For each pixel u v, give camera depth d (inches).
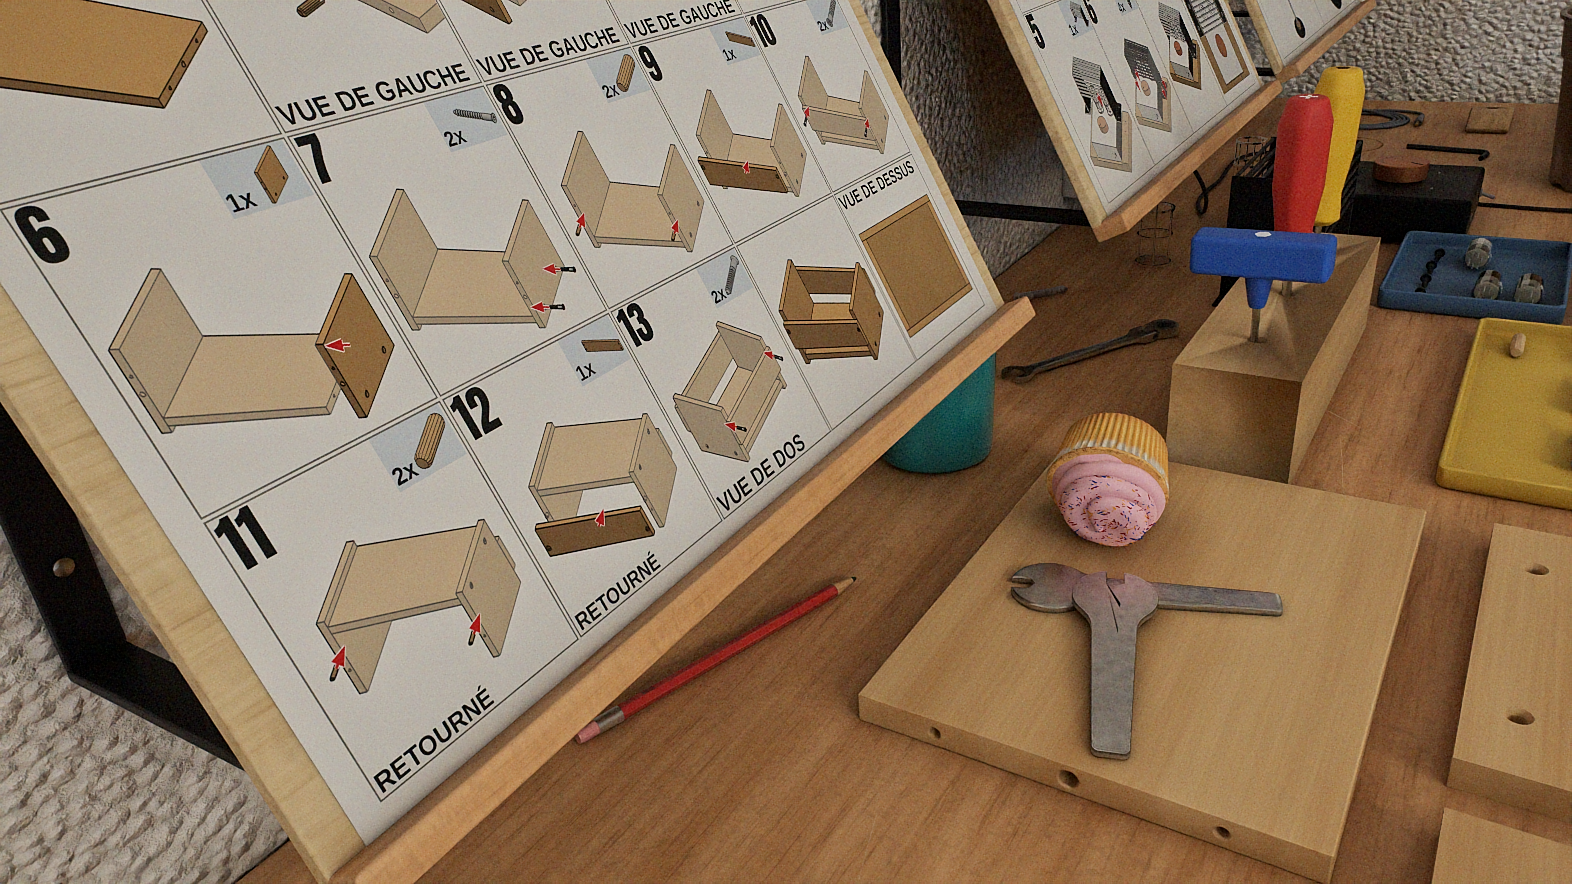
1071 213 30.63
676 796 19.35
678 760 20.12
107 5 12.36
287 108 13.54
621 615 15.11
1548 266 37.41
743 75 19.97
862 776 19.44
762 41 20.63
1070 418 30.68
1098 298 38.33
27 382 10.92
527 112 16.19
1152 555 23.61
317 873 11.77
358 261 13.68
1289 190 28.28
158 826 17.28
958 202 32.38
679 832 18.64
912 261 22.32
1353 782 17.81
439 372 14.08
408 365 13.80
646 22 18.50
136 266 11.86
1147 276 39.83
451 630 13.31
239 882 18.46
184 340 12.01
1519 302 33.70
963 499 27.33
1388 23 60.44
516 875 18.11
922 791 19.03
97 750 16.27
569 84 16.92
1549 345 32.17
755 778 19.59
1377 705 20.09
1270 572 22.79
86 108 11.93
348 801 12.00
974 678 20.57
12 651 15.06
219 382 12.15
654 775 19.84
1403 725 19.62
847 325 20.29
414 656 12.91
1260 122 58.16
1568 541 23.01
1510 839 16.64
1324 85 30.35
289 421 12.58
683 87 18.74
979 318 23.58
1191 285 38.74
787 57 21.06
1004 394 32.30
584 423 15.49
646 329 16.76
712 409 17.31
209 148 12.74
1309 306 29.10
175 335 11.96
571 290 15.93
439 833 12.05
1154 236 40.04
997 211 31.33
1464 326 34.04
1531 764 17.87
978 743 19.35
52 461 10.93
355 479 12.95
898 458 28.57
